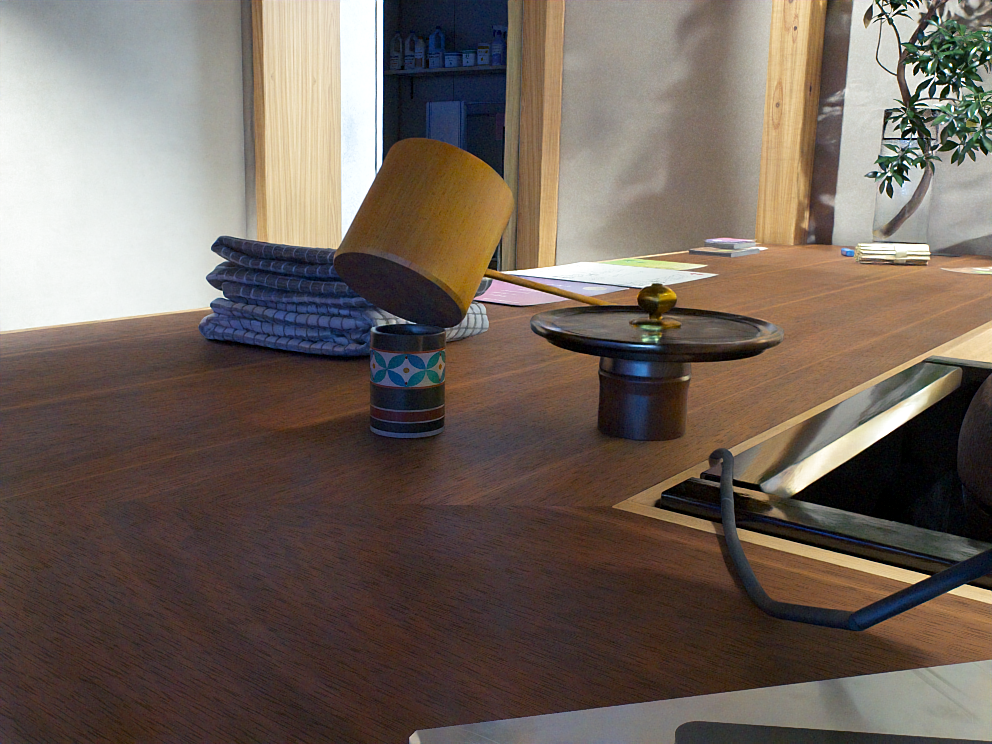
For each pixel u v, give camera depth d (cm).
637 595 33.1
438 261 48.0
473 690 26.9
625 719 22.8
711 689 27.2
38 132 242.9
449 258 48.4
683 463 48.0
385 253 47.6
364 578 33.9
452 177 49.1
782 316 97.1
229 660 28.2
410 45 699.5
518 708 26.1
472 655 28.8
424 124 717.5
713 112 203.9
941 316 99.7
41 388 60.0
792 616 28.7
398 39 703.7
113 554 35.4
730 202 204.4
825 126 190.8
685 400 52.6
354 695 26.5
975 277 138.5
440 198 48.7
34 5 237.9
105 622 30.3
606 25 215.7
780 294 114.2
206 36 276.6
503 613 31.5
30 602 31.5
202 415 54.7
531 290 111.8
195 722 25.0
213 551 35.9
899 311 102.6
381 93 332.4
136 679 27.0
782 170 189.1
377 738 24.5
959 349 83.5
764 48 195.7
